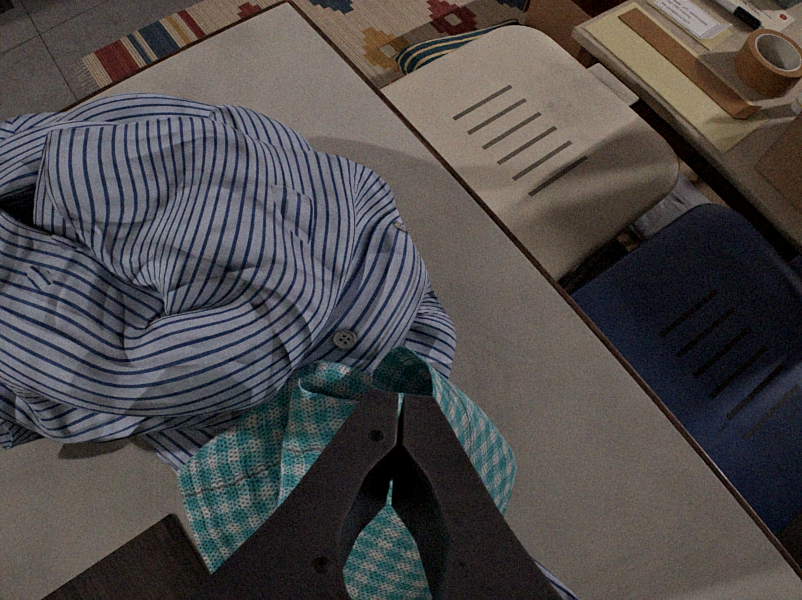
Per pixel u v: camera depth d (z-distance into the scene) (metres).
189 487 0.320
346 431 0.160
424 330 0.371
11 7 1.543
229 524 0.317
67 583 0.332
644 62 0.891
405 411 0.170
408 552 0.239
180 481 0.321
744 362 0.646
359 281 0.331
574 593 0.344
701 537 0.359
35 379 0.283
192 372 0.257
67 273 0.297
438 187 0.457
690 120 0.847
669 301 0.673
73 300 0.281
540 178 0.734
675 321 0.663
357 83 0.496
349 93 0.491
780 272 0.693
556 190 0.727
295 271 0.276
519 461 0.376
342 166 0.347
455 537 0.136
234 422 0.321
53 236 0.304
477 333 0.410
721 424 0.616
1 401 0.341
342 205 0.326
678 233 0.710
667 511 0.366
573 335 0.412
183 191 0.290
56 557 0.339
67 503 0.352
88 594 0.330
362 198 0.366
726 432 0.613
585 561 0.352
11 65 1.456
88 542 0.344
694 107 0.858
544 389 0.396
